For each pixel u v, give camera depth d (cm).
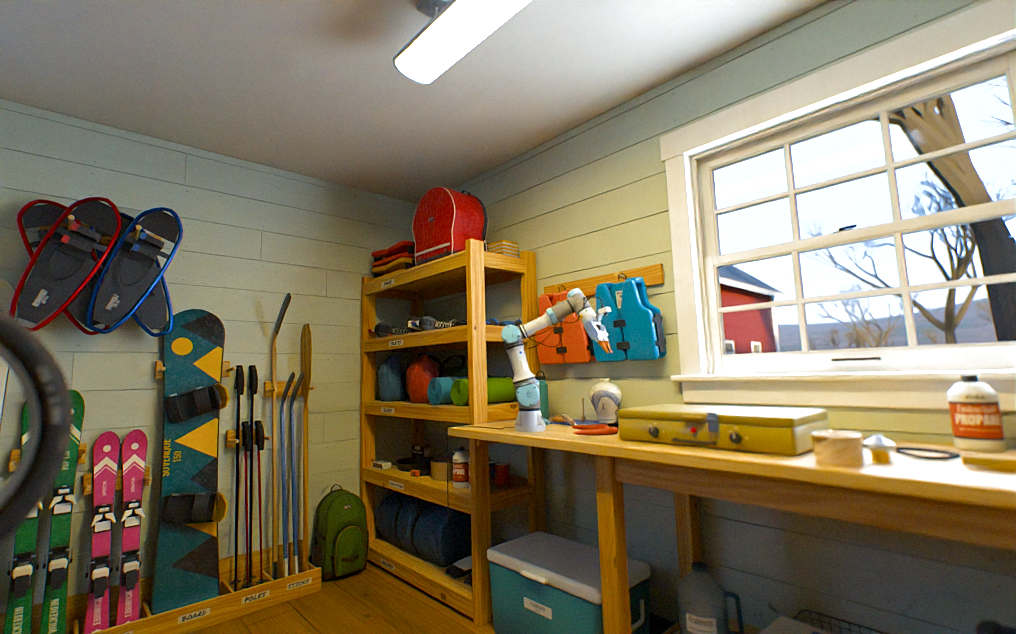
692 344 201.2
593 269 243.9
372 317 325.5
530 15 177.1
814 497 117.0
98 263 220.7
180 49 190.4
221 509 241.4
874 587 153.6
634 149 230.3
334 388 308.5
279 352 288.4
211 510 245.2
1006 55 145.1
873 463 115.4
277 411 284.0
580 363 246.2
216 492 246.5
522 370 187.9
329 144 271.1
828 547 163.3
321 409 301.4
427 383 277.0
